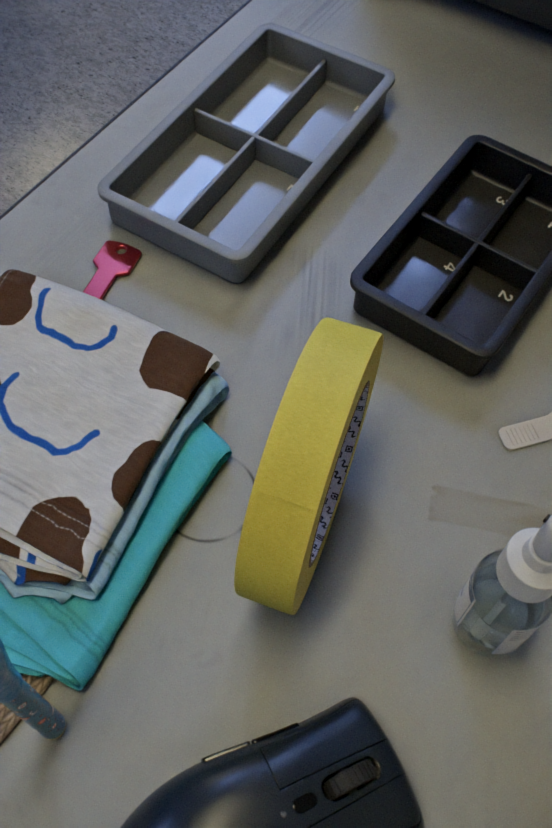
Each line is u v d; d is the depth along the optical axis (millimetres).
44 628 354
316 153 524
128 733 342
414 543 389
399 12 612
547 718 348
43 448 384
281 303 464
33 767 334
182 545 386
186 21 2016
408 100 559
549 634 367
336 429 283
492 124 547
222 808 289
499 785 333
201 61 578
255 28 599
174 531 388
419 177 520
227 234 486
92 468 378
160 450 389
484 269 473
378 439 418
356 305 454
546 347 451
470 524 394
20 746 338
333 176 519
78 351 415
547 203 500
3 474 376
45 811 326
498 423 424
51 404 397
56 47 1954
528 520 396
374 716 347
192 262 477
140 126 541
